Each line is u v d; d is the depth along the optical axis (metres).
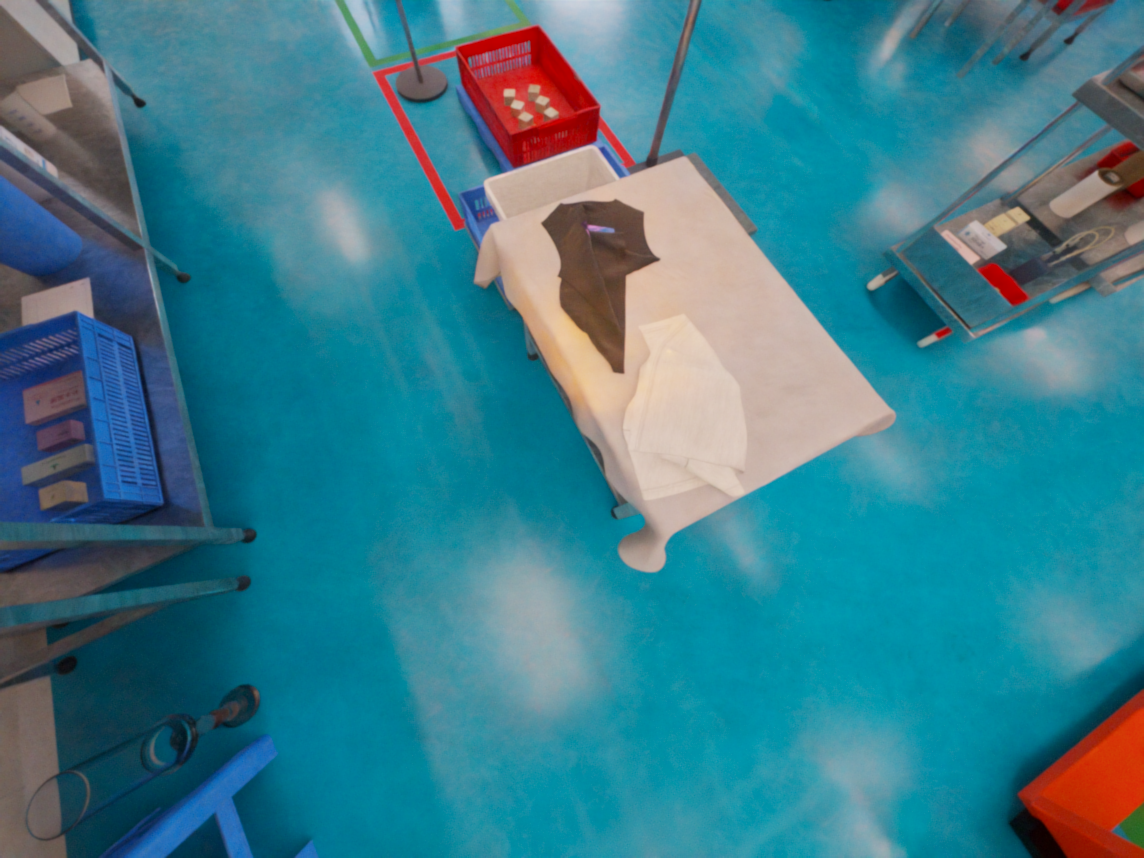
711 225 0.903
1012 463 1.394
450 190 1.714
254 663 1.121
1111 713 1.153
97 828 0.995
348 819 1.017
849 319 1.567
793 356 0.799
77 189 1.423
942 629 1.211
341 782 1.041
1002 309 1.236
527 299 0.833
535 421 1.384
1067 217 1.513
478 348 1.470
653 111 1.920
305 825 1.010
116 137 1.510
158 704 1.082
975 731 1.127
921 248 1.362
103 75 1.618
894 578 1.254
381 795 1.035
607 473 0.826
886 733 1.118
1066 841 0.954
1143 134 0.877
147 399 1.177
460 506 1.281
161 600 0.914
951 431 1.425
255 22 2.036
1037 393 1.488
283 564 1.208
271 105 1.845
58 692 1.084
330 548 1.227
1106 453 1.418
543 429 1.376
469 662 1.140
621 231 0.885
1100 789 1.022
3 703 1.017
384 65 1.962
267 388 1.391
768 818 1.047
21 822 0.958
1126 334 1.589
